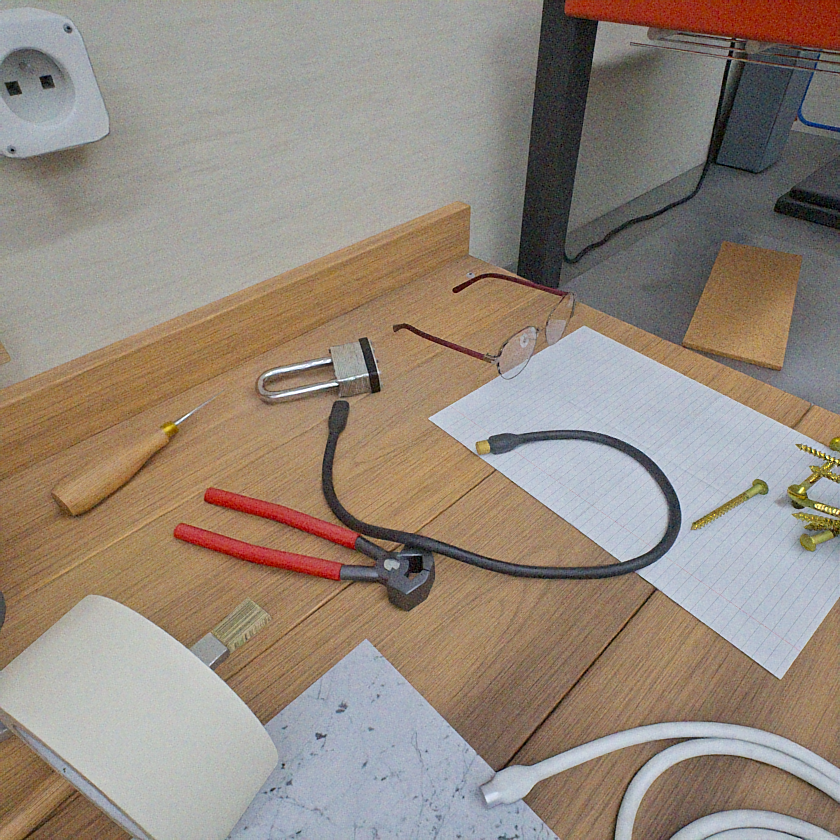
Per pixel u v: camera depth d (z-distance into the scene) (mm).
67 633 241
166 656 233
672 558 397
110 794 204
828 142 1192
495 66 646
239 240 531
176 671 231
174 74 432
